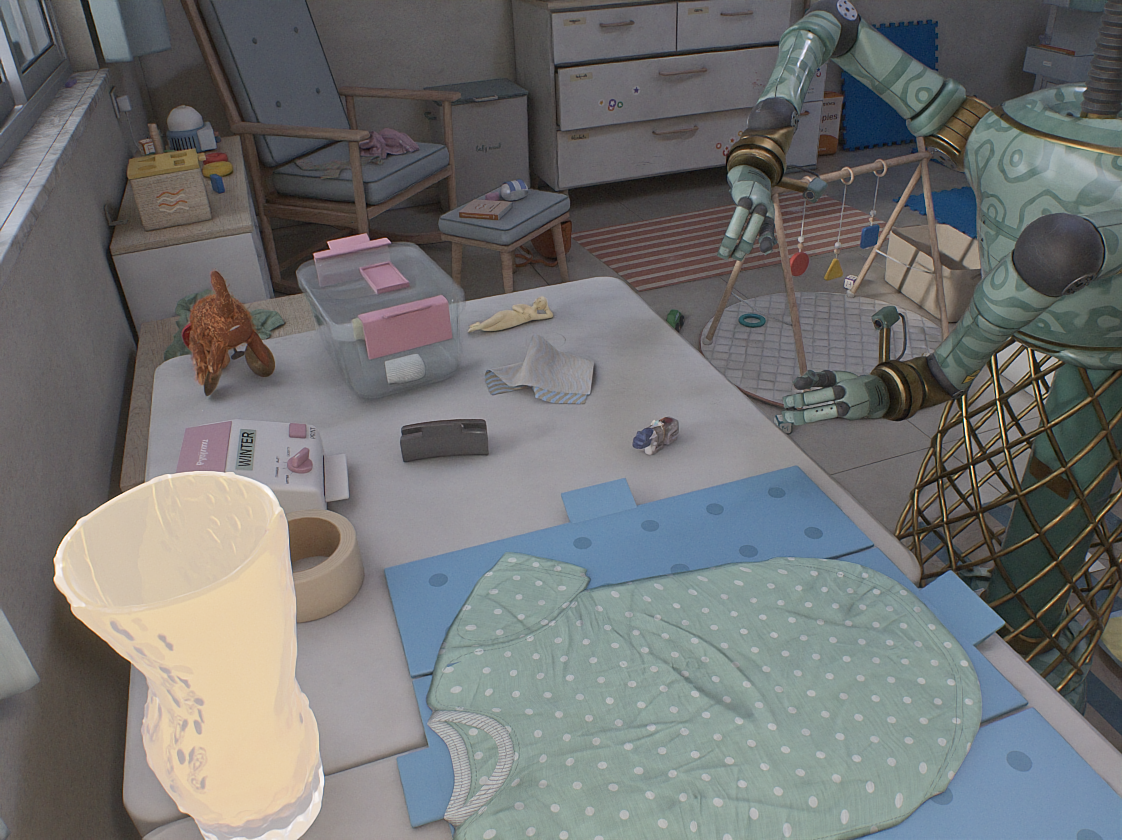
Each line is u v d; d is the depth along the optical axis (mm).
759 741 623
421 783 610
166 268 1967
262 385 1117
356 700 683
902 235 3036
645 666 687
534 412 1034
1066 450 1222
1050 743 611
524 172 3727
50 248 1455
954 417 1301
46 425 1228
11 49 1746
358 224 2892
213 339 1039
